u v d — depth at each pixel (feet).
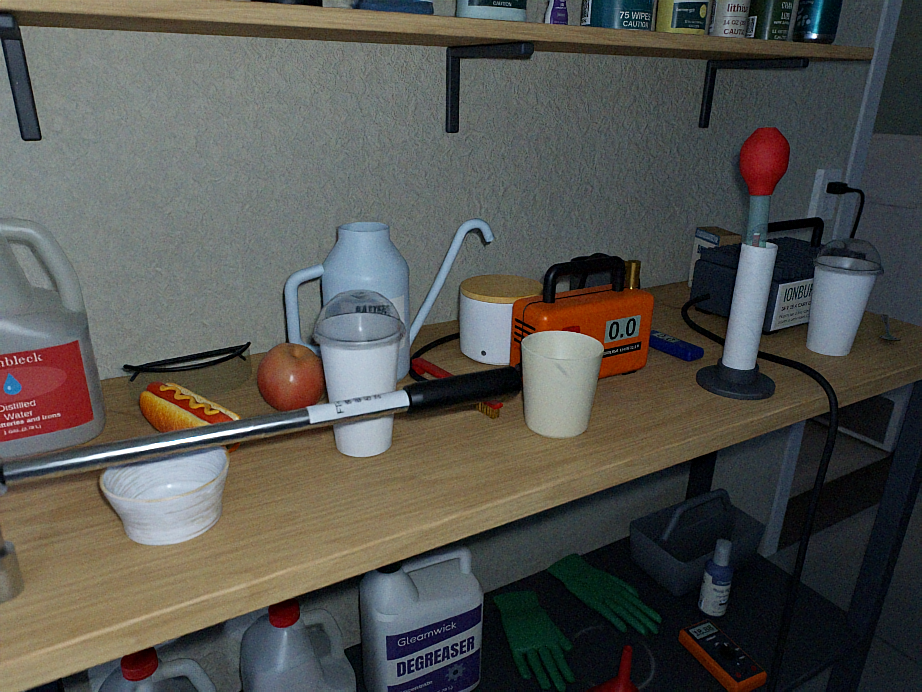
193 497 1.835
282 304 3.259
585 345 2.571
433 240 3.561
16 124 2.514
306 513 2.030
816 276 3.278
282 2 2.381
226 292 3.106
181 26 2.310
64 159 2.625
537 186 3.781
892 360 3.281
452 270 3.681
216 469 2.057
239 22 2.136
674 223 4.421
